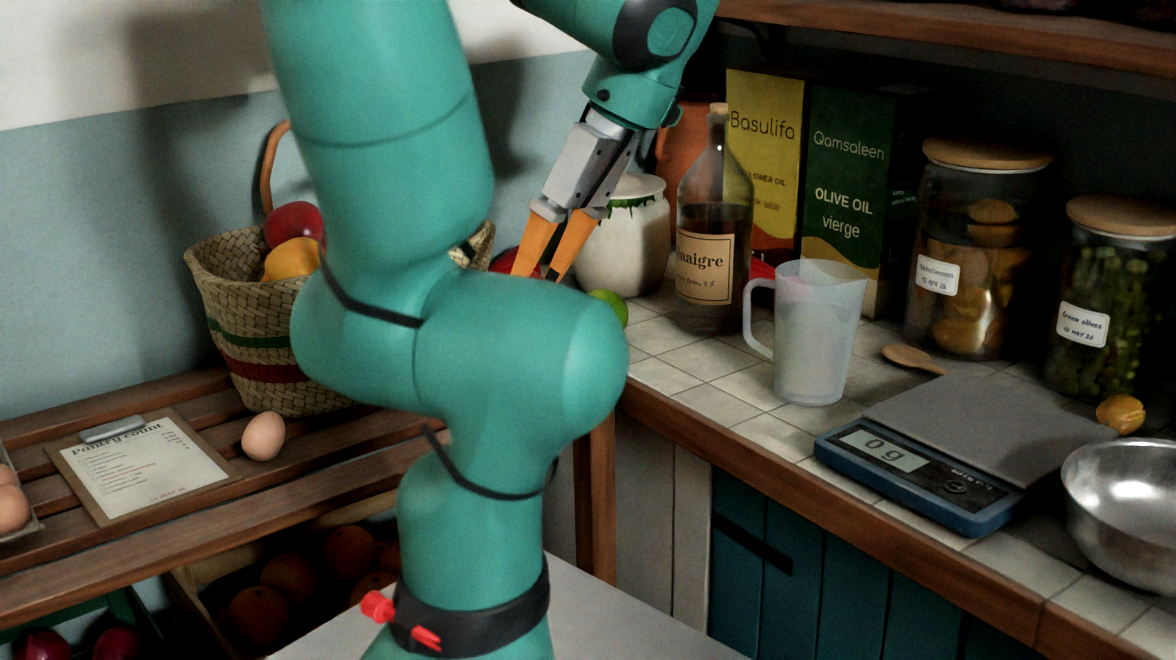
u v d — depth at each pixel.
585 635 0.967
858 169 1.394
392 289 0.682
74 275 1.259
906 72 1.467
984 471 1.003
